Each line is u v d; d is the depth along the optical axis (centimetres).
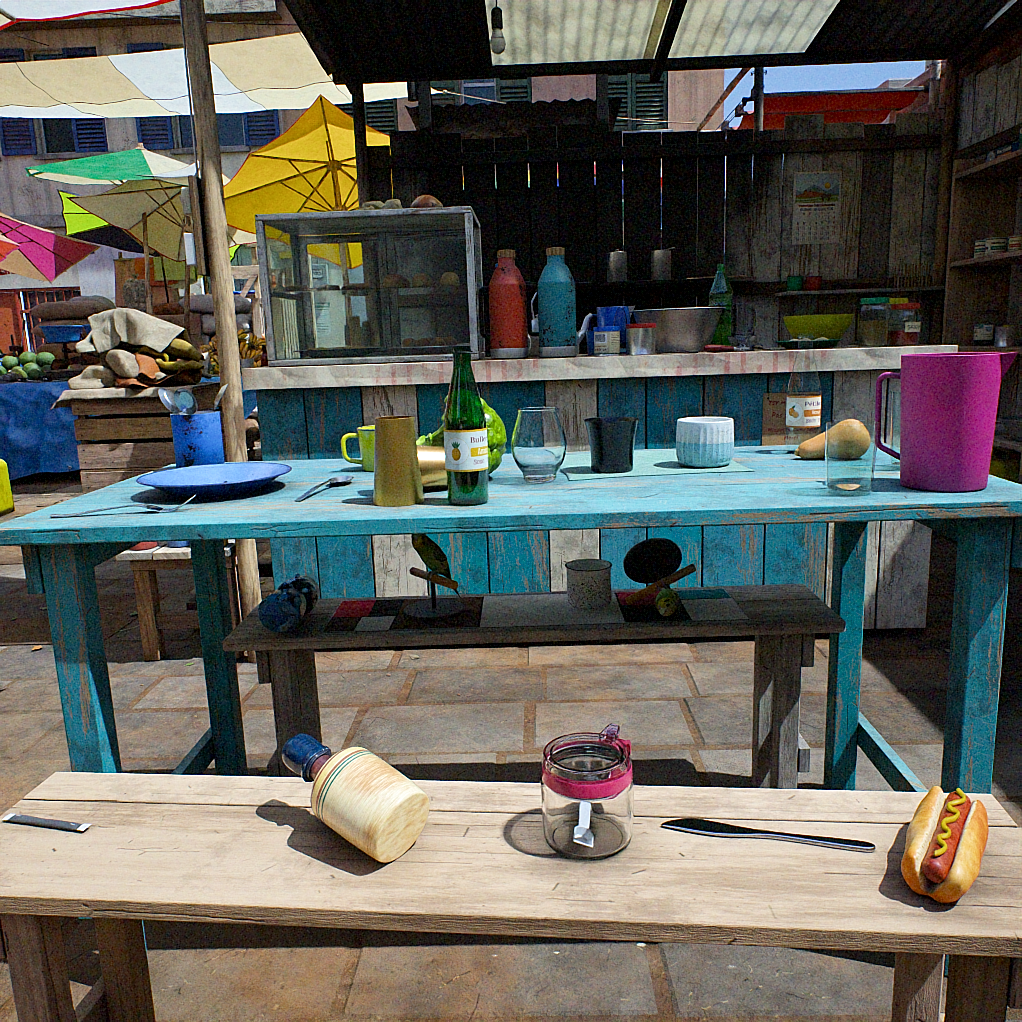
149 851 89.9
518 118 459.6
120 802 100.3
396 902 80.4
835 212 435.9
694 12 376.7
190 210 234.5
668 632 153.8
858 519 110.0
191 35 226.3
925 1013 94.3
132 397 402.7
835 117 483.1
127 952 104.2
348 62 413.0
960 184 366.7
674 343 264.0
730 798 96.2
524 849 88.0
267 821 94.8
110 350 412.3
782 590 172.1
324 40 367.3
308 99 565.5
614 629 153.7
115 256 1128.3
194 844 90.9
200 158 233.3
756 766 177.7
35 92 536.0
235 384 245.0
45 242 963.5
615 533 259.3
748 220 437.7
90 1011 103.1
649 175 434.3
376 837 82.9
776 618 155.7
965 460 113.5
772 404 250.4
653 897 79.8
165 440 412.7
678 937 76.7
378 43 396.9
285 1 355.2
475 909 79.0
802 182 433.3
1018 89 369.6
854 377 248.6
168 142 1098.6
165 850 90.0
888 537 257.9
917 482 117.0
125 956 104.1
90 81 519.7
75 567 116.5
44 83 524.0
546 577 262.5
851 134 428.6
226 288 239.7
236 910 81.0
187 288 814.4
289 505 121.9
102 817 96.8
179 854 89.2
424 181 436.9
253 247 906.5
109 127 1096.3
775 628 153.6
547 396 251.4
